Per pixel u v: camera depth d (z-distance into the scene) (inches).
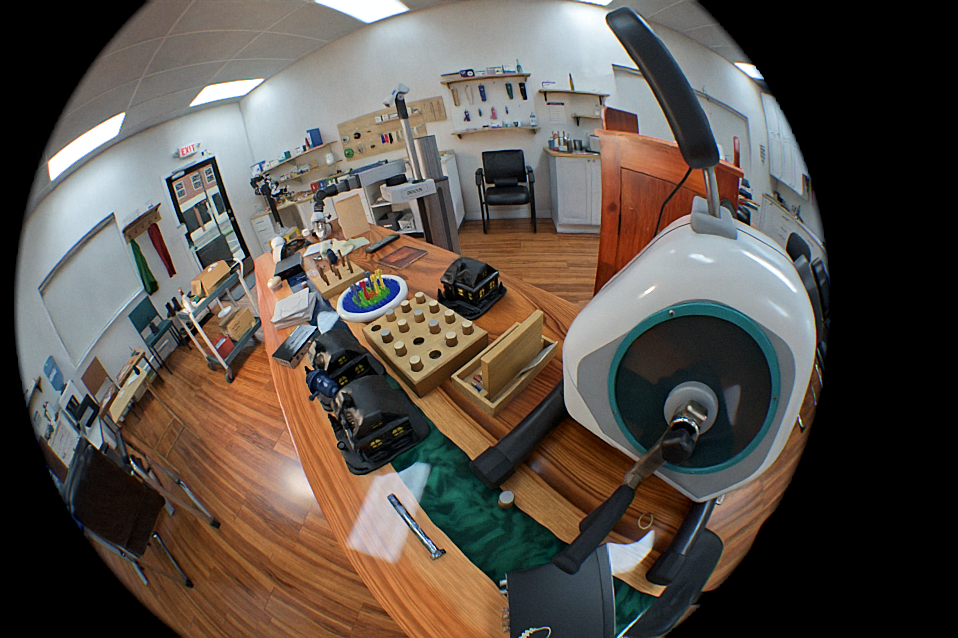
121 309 70.74
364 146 126.77
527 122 98.71
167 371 85.66
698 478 5.67
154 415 62.67
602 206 25.70
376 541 12.91
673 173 14.95
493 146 111.64
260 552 29.51
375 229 60.80
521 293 31.10
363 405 17.31
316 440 20.49
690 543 4.04
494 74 84.84
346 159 133.61
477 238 117.99
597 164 82.92
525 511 12.90
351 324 33.17
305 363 28.93
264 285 50.66
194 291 67.18
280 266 51.33
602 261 29.21
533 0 54.02
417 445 18.92
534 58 77.18
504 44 76.70
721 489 3.95
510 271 91.38
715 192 4.24
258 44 59.98
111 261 62.34
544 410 16.32
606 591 5.15
